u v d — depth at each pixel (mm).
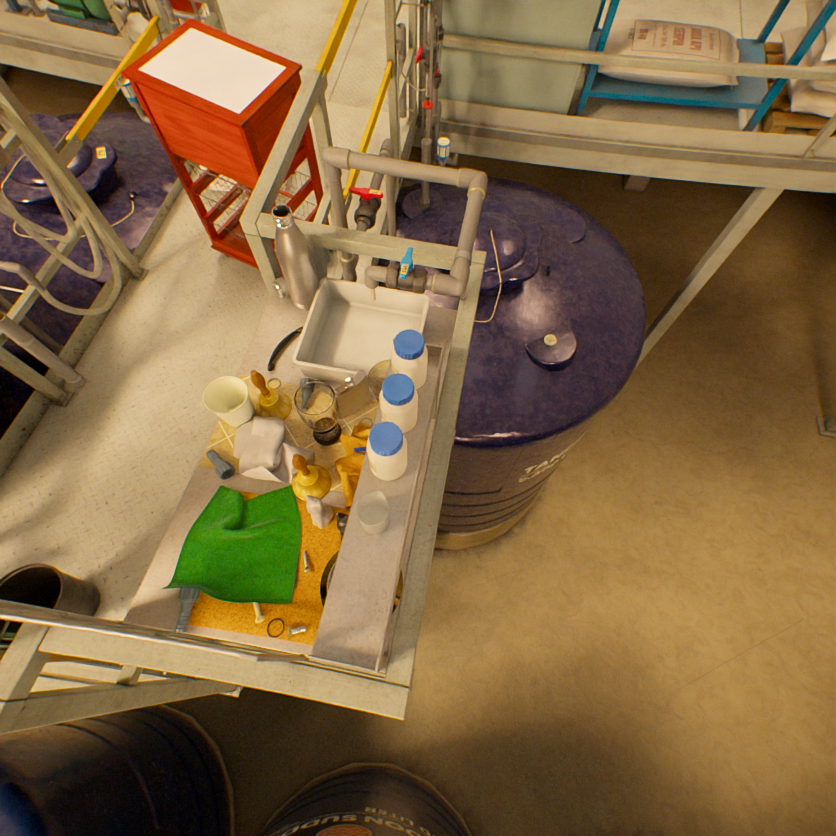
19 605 994
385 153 1619
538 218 2752
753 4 3542
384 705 742
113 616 1757
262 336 1238
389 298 1243
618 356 2518
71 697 874
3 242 2545
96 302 2242
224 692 1572
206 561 986
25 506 1923
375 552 765
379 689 751
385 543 771
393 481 817
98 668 1358
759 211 3218
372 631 716
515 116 2937
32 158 2050
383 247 1158
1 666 763
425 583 818
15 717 767
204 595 960
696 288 3831
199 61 1820
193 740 3693
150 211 2676
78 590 1654
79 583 1681
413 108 2927
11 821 2128
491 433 2339
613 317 2567
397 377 776
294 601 957
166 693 1196
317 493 1040
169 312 2341
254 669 760
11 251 2531
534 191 3023
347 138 2929
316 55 3257
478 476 2789
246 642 929
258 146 1842
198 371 2202
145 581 975
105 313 2302
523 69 2766
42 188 2497
